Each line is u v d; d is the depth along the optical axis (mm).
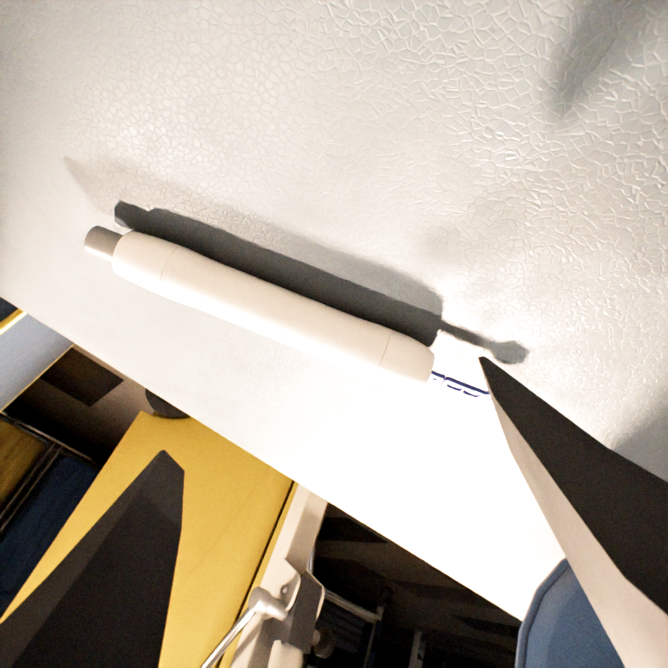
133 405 2054
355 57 92
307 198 124
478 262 121
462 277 127
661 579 53
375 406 197
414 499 263
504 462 197
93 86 119
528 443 79
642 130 85
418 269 130
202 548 1179
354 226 126
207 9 95
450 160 102
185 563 1157
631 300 114
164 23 100
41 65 119
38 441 2398
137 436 1356
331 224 128
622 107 84
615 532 60
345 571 3299
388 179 111
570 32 78
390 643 4353
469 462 207
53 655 88
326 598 2955
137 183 141
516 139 94
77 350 1781
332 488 295
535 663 179
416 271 131
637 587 52
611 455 70
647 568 55
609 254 107
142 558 110
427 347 155
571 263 112
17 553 2195
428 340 152
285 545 850
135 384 1849
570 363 138
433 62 88
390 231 123
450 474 223
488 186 104
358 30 88
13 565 2175
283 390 214
